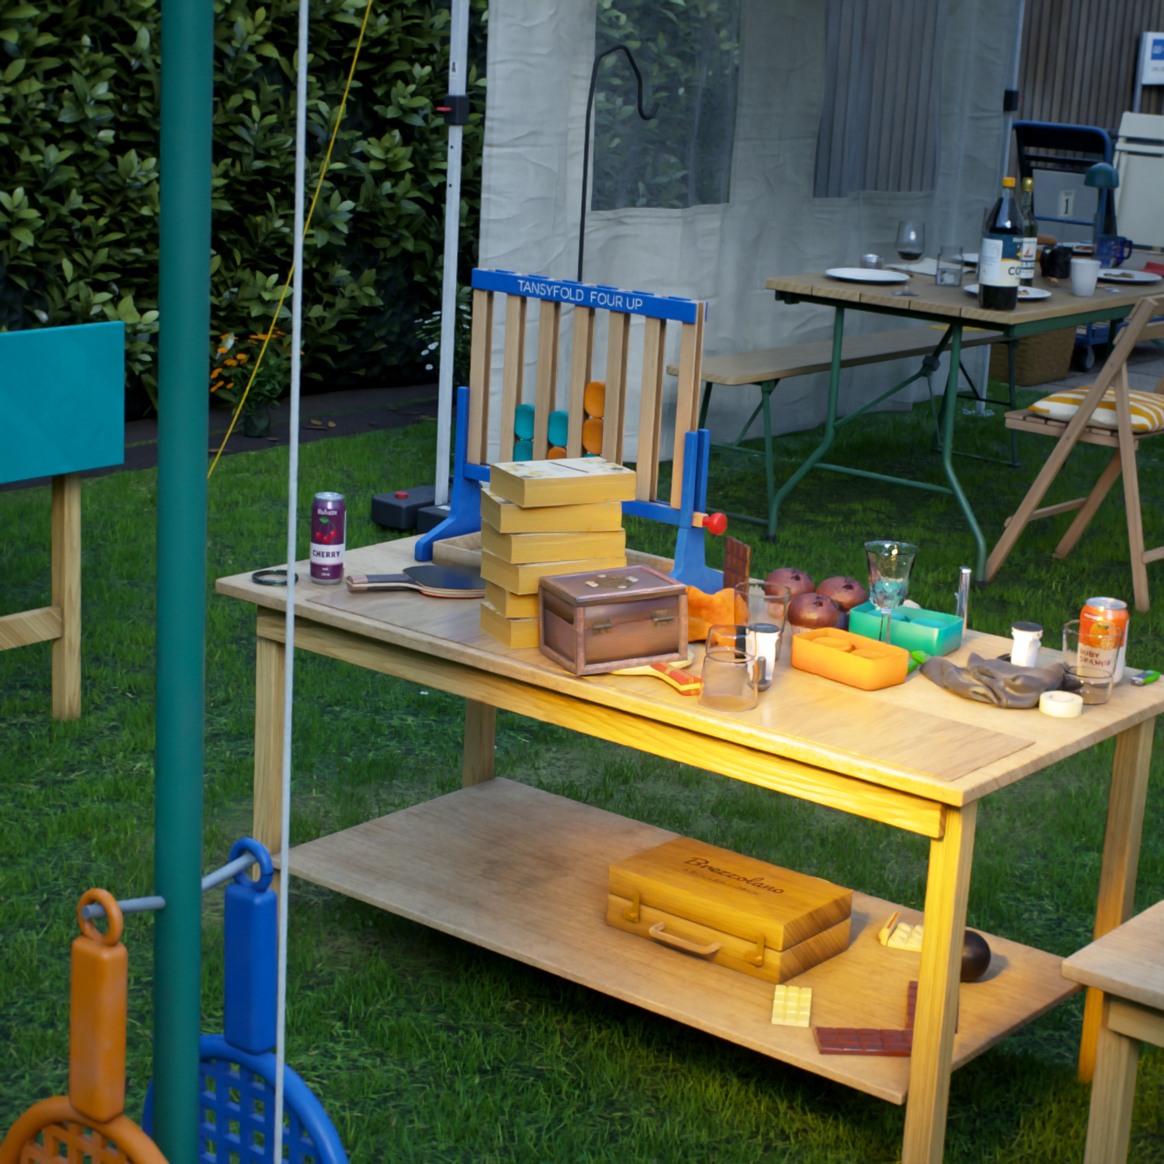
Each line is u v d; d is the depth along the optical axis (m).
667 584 3.245
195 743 1.378
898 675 3.253
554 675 3.224
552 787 4.543
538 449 3.724
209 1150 3.132
